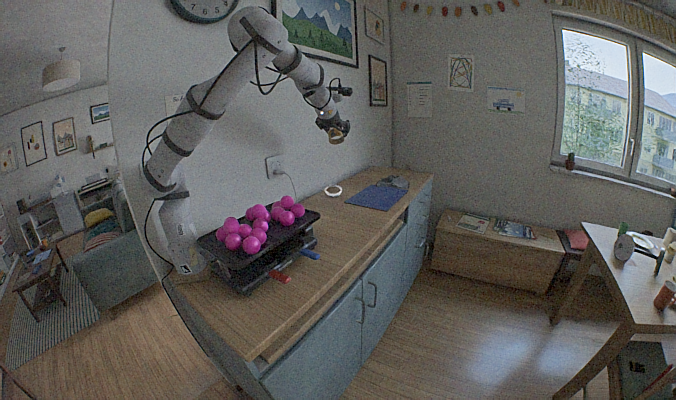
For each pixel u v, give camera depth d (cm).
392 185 125.0
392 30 165.8
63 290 115.5
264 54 35.4
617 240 61.4
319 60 106.0
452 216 179.2
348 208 102.1
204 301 49.3
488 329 119.6
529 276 135.2
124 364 81.1
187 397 77.3
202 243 55.2
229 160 77.3
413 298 156.7
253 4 66.6
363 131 156.3
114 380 67.1
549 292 130.6
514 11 108.9
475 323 126.6
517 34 115.9
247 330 42.5
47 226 188.8
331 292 67.1
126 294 121.5
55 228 204.9
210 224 74.3
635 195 92.2
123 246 121.1
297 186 110.8
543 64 113.8
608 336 75.4
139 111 46.6
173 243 51.7
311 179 118.9
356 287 74.6
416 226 133.4
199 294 51.4
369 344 102.8
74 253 179.6
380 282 95.3
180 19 47.2
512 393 74.2
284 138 98.2
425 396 86.5
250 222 66.9
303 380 55.7
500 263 146.4
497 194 167.2
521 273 138.5
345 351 78.1
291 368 49.9
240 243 52.2
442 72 159.3
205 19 51.7
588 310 103.8
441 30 145.8
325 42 105.3
